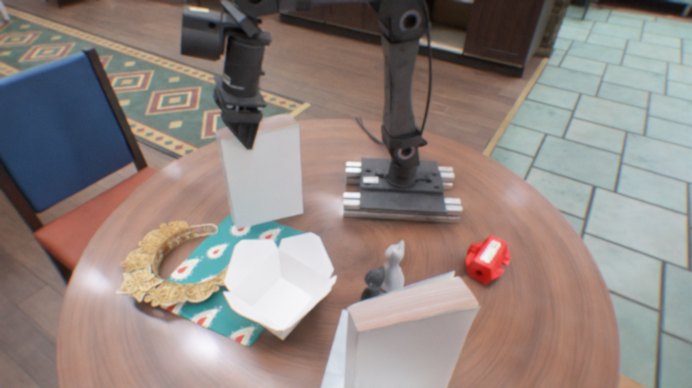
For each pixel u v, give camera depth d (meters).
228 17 0.650
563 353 0.697
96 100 1.335
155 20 4.172
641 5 4.728
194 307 0.756
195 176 1.050
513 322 0.741
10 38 3.750
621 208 2.102
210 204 0.971
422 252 0.865
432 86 3.119
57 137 1.271
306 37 3.859
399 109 0.801
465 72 3.313
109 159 1.425
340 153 1.134
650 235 1.959
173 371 0.667
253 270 0.737
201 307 0.756
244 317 0.741
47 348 1.496
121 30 3.948
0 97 1.127
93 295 0.775
